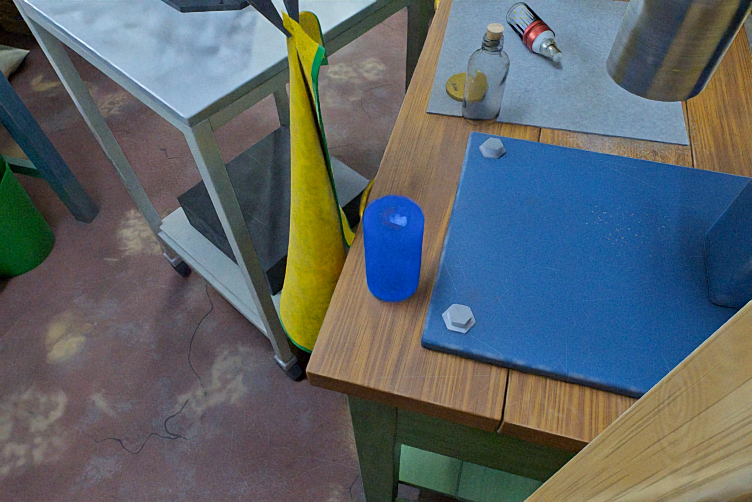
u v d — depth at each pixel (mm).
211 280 1212
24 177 1691
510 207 469
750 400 88
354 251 461
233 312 1393
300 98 361
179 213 1308
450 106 566
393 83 1937
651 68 279
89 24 737
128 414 1240
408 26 895
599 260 435
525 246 444
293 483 1146
